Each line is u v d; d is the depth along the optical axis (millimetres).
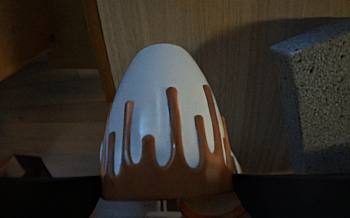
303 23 178
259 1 174
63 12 463
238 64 210
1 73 353
